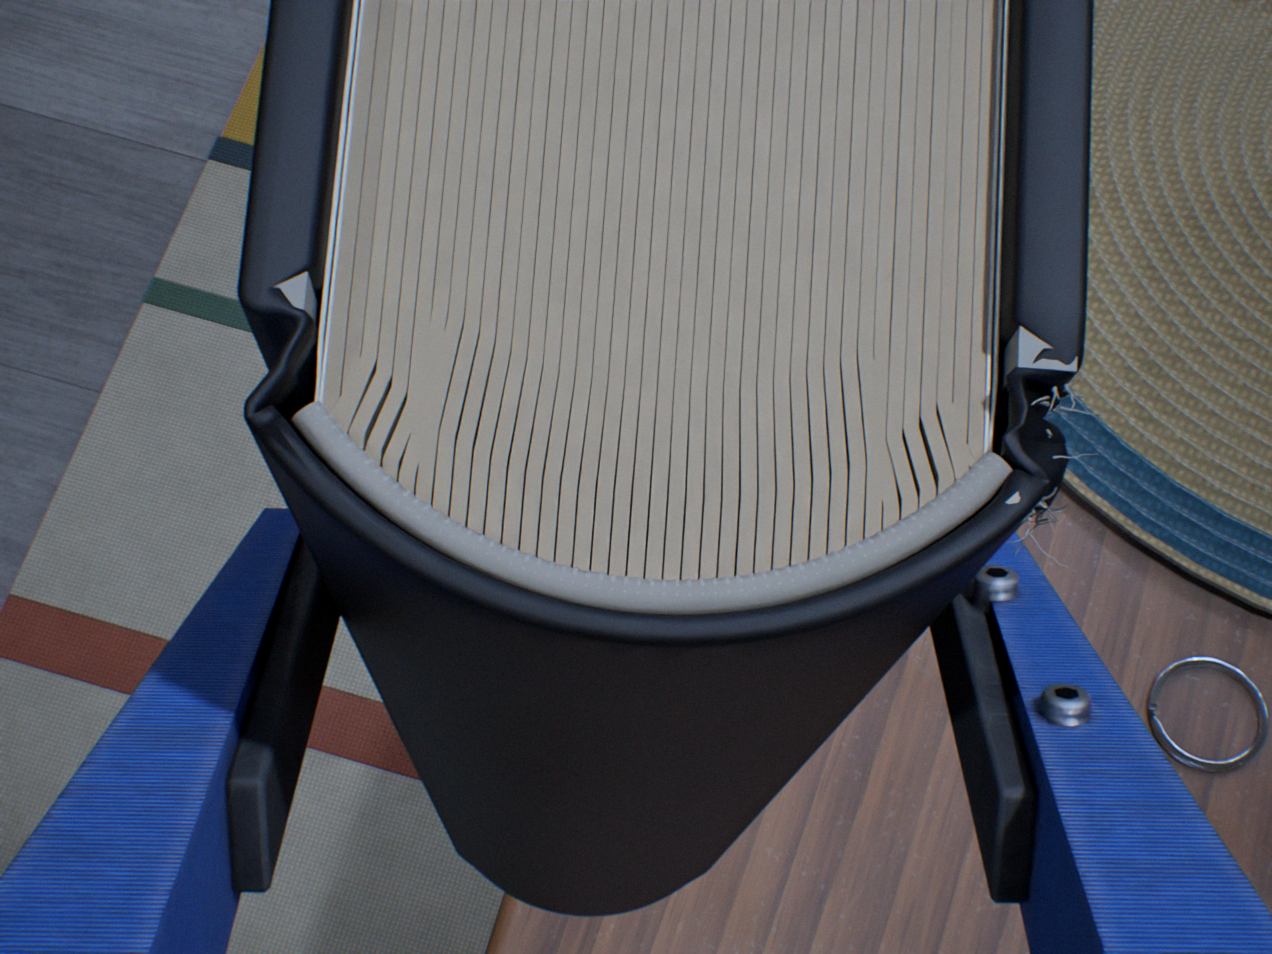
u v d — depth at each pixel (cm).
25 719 137.3
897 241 10.7
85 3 163.0
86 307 151.4
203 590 142.2
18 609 140.6
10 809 134.7
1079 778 11.7
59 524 143.5
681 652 10.1
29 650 139.4
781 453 10.5
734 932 57.6
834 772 59.9
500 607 9.9
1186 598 63.1
